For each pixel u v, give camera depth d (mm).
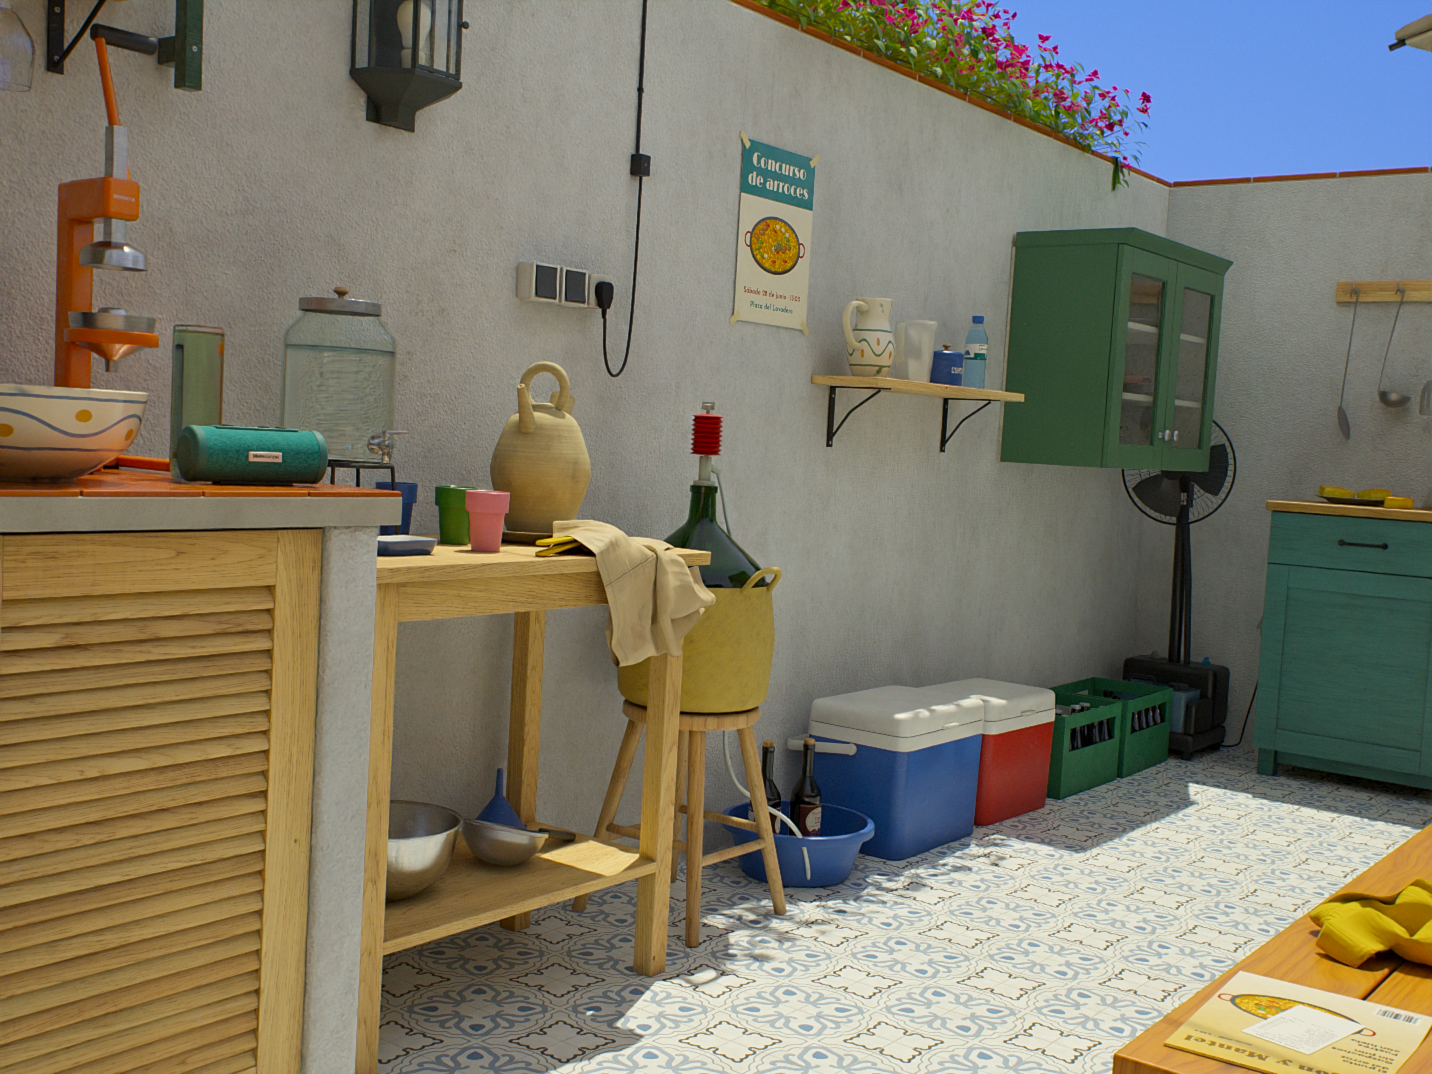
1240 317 5515
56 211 2307
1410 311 5178
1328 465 5346
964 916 3376
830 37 3866
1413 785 4830
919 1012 2795
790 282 3806
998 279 4676
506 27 2989
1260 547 5492
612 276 3293
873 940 3180
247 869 1975
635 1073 2463
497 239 3018
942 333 4436
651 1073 2467
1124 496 5588
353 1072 2125
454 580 2416
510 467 2803
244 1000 1995
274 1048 2032
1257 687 5071
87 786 1793
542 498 2807
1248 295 5497
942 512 4531
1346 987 1723
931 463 4453
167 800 1874
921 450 4401
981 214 4555
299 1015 2059
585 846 2952
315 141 2661
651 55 3330
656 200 3385
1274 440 5454
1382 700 4847
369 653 2078
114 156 2109
